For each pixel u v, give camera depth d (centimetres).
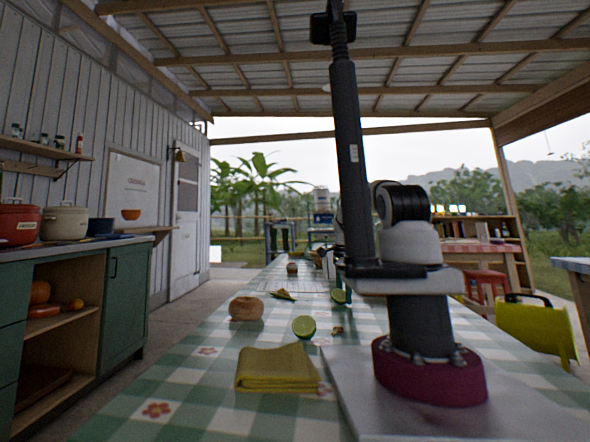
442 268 55.8
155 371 64.7
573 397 53.8
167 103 669.8
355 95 63.9
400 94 452.9
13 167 219.2
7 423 143.3
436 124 534.1
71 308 195.9
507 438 41.3
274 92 495.8
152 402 53.8
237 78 489.3
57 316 189.4
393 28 328.6
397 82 455.3
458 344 56.7
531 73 398.1
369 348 69.8
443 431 42.8
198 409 51.7
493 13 293.1
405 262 57.1
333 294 113.4
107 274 215.7
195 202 528.1
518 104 442.2
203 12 317.5
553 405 48.3
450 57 375.5
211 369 65.3
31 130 239.0
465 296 368.1
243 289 137.0
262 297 123.0
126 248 237.2
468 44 332.9
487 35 327.1
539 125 407.0
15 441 154.7
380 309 105.5
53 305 192.6
